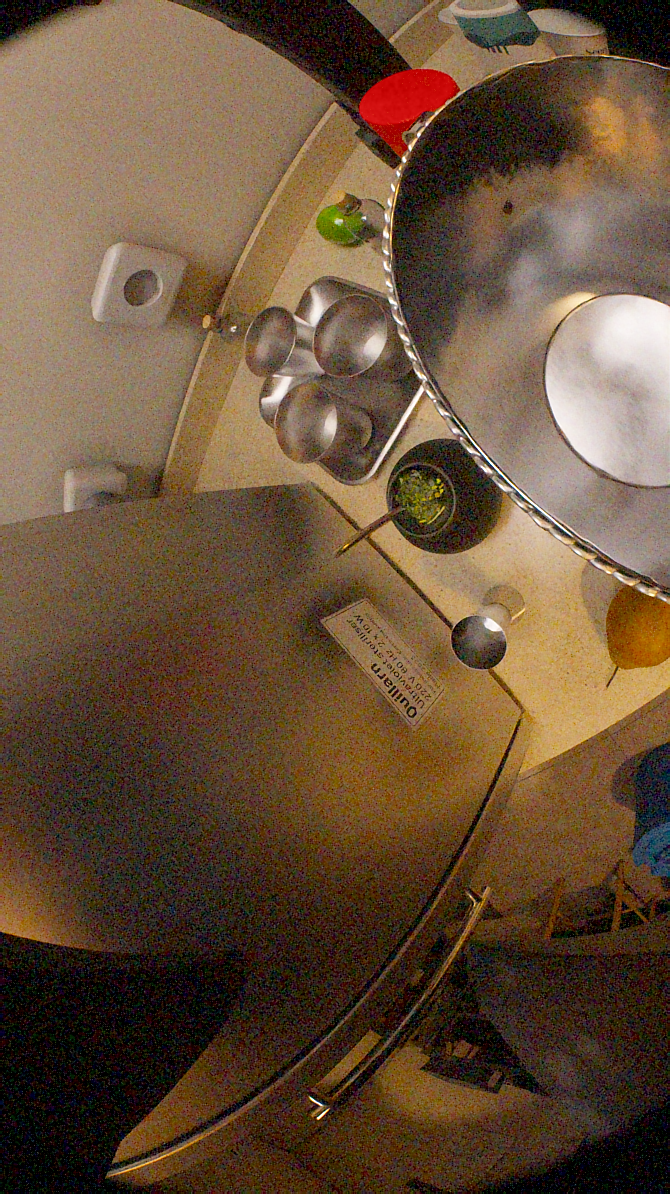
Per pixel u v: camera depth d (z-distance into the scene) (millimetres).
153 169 169
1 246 145
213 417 479
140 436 436
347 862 147
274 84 122
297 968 101
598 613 248
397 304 102
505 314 162
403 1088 839
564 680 279
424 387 107
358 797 175
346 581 300
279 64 98
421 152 71
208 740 162
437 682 267
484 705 276
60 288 220
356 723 209
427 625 313
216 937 100
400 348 253
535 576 279
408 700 240
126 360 337
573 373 209
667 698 804
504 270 140
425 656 282
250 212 265
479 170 82
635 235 96
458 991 1491
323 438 356
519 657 304
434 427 302
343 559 320
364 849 155
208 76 93
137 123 115
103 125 100
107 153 130
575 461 204
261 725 181
